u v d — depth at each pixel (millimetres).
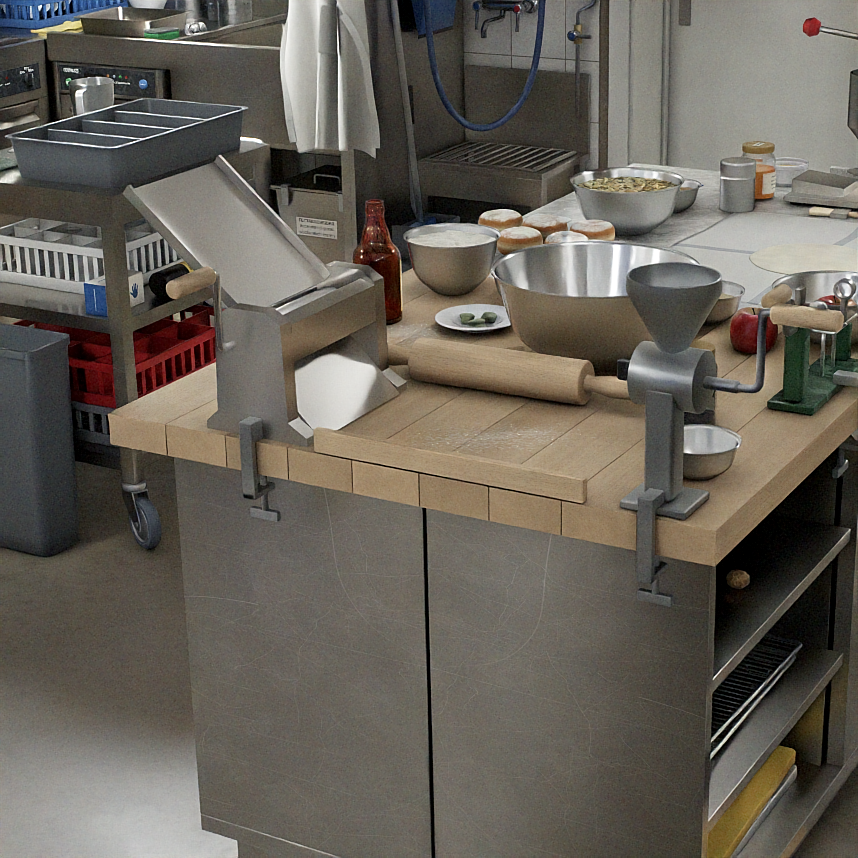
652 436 2357
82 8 6747
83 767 3590
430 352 2835
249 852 3064
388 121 6034
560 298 2780
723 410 2728
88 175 4347
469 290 3307
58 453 4460
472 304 3187
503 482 2462
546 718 2673
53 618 4199
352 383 2765
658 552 2376
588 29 6133
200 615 2951
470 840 2815
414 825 2862
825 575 3070
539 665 2650
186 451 2724
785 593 2801
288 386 2622
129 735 3701
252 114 6043
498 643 2674
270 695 2929
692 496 2398
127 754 3632
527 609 2630
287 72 5768
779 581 2841
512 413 2737
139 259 4730
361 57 5603
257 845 3046
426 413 2745
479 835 2803
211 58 6041
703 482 2473
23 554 4531
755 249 3549
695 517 2365
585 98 6200
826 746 3248
